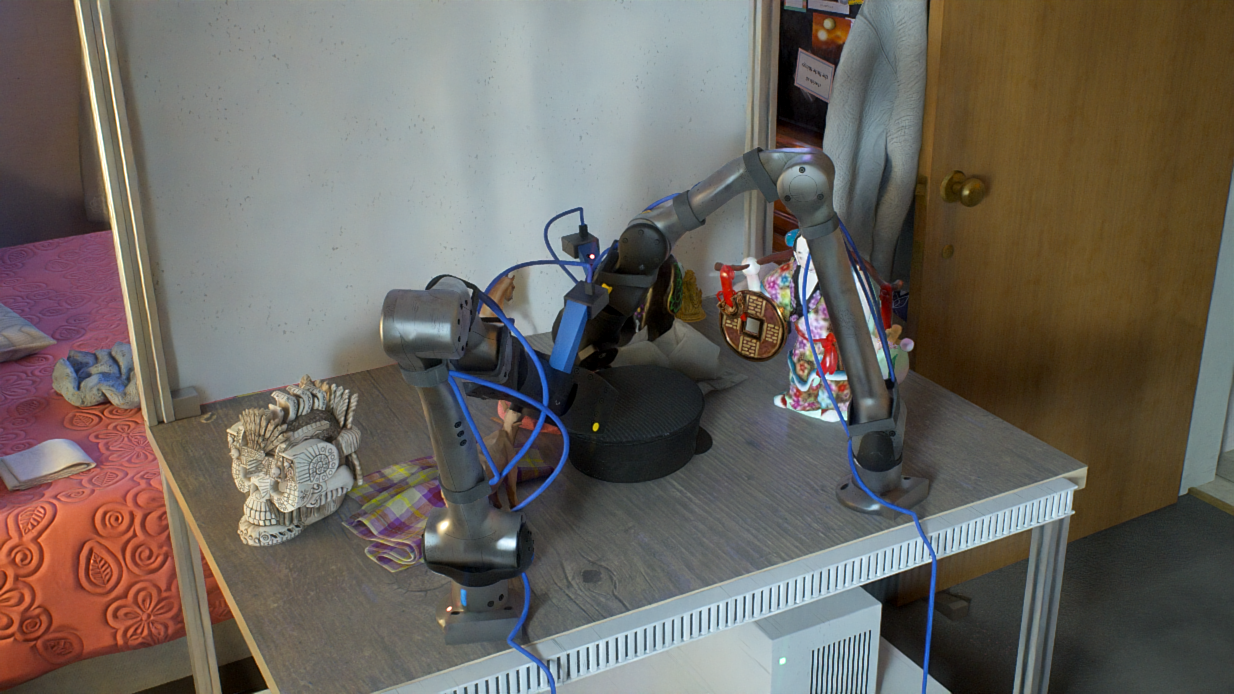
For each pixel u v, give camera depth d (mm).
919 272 2626
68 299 3118
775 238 3625
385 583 1670
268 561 1721
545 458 1967
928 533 1766
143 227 1976
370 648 1547
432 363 1340
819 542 1743
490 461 1433
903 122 2509
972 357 2769
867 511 1804
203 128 2015
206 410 2132
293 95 2057
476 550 1528
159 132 1984
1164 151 2853
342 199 2148
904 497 1795
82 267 3318
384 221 2198
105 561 2229
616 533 1771
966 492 1858
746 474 1914
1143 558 3099
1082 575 3038
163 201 2019
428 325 1278
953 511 1819
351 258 2188
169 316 2081
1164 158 2861
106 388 2526
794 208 1688
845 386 2054
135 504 2242
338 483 1771
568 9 2226
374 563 1713
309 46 2043
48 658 2228
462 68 2172
